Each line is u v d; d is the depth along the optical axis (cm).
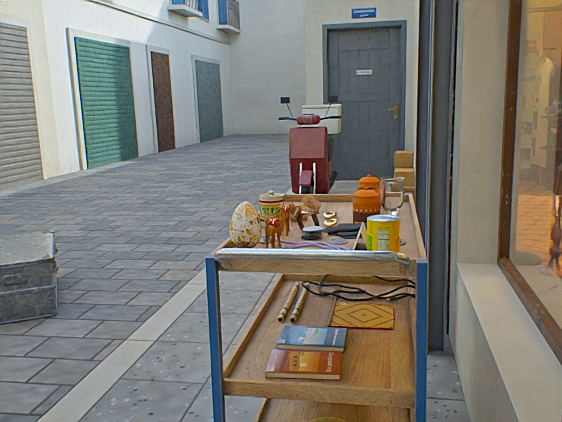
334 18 783.6
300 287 209.6
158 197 737.0
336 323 173.7
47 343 295.7
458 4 259.6
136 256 456.1
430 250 265.2
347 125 820.7
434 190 259.5
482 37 238.7
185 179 901.9
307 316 181.7
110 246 490.7
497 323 190.5
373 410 186.2
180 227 556.3
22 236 383.2
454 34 263.7
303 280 216.6
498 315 197.3
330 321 174.7
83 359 276.2
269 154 1281.3
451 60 243.1
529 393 146.1
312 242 146.6
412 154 472.1
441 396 232.3
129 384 249.7
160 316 326.8
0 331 313.5
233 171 988.5
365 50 796.4
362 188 183.0
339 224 164.7
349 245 146.5
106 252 471.9
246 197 718.2
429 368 255.9
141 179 915.6
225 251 118.9
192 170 1018.6
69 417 225.3
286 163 1090.2
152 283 386.7
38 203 717.6
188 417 222.3
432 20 256.1
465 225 254.9
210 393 239.6
